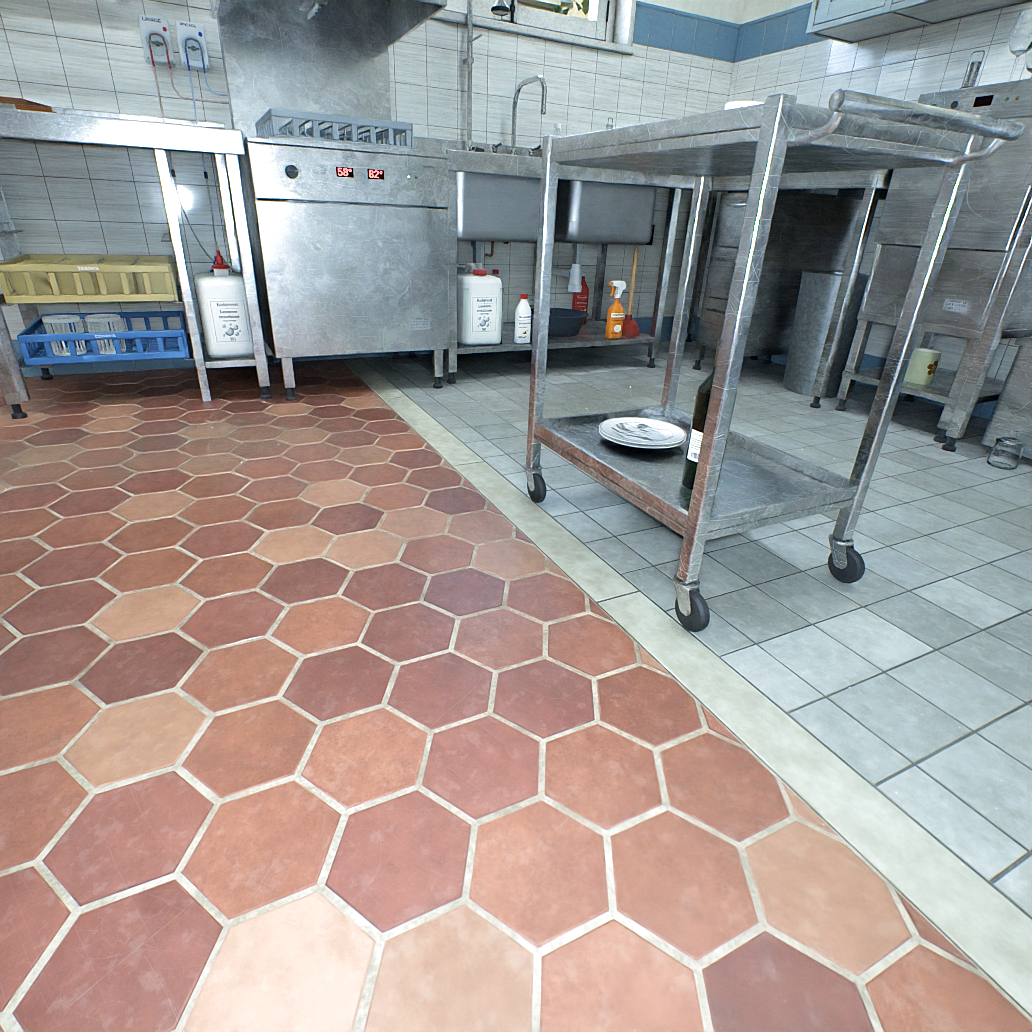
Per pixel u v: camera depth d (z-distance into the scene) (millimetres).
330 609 1154
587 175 2551
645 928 656
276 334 2247
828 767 862
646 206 2833
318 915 654
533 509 1585
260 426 2095
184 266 2121
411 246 2329
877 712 964
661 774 841
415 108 2774
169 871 690
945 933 664
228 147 1977
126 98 2329
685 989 605
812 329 2679
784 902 687
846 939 653
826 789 828
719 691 994
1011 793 834
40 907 650
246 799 778
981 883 716
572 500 1646
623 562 1357
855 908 684
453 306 2581
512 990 598
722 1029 576
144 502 1531
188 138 1922
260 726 888
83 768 810
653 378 2978
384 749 859
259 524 1450
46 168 2311
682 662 1056
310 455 1868
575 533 1474
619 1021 578
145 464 1751
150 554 1307
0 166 2253
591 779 827
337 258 2232
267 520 1471
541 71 2947
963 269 2065
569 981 607
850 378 2499
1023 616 1227
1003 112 1896
